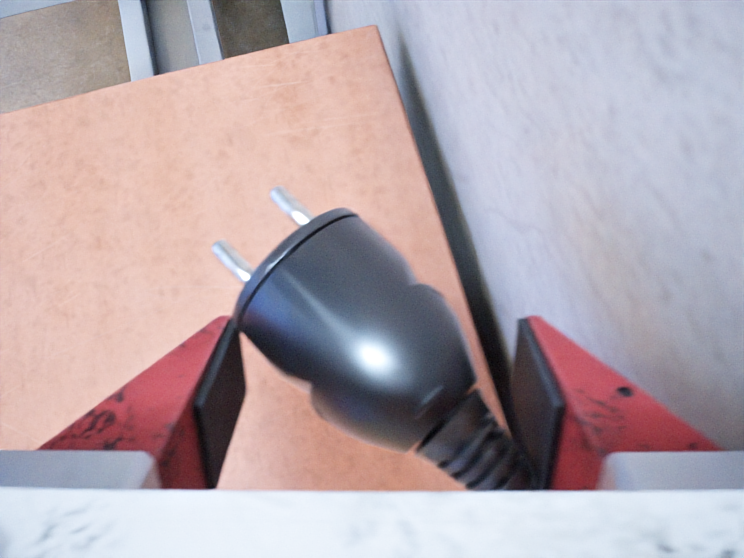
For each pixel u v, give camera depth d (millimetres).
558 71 147
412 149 285
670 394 133
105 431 96
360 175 282
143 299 266
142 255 272
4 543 59
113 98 296
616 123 127
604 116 131
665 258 121
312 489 242
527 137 178
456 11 213
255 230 275
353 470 244
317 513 62
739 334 104
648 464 82
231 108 293
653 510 62
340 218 126
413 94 324
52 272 270
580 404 102
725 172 97
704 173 102
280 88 296
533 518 61
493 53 188
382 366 111
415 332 114
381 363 111
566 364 114
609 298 152
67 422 251
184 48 1042
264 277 118
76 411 252
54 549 58
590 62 131
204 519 62
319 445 247
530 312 220
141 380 110
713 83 94
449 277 267
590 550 58
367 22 412
